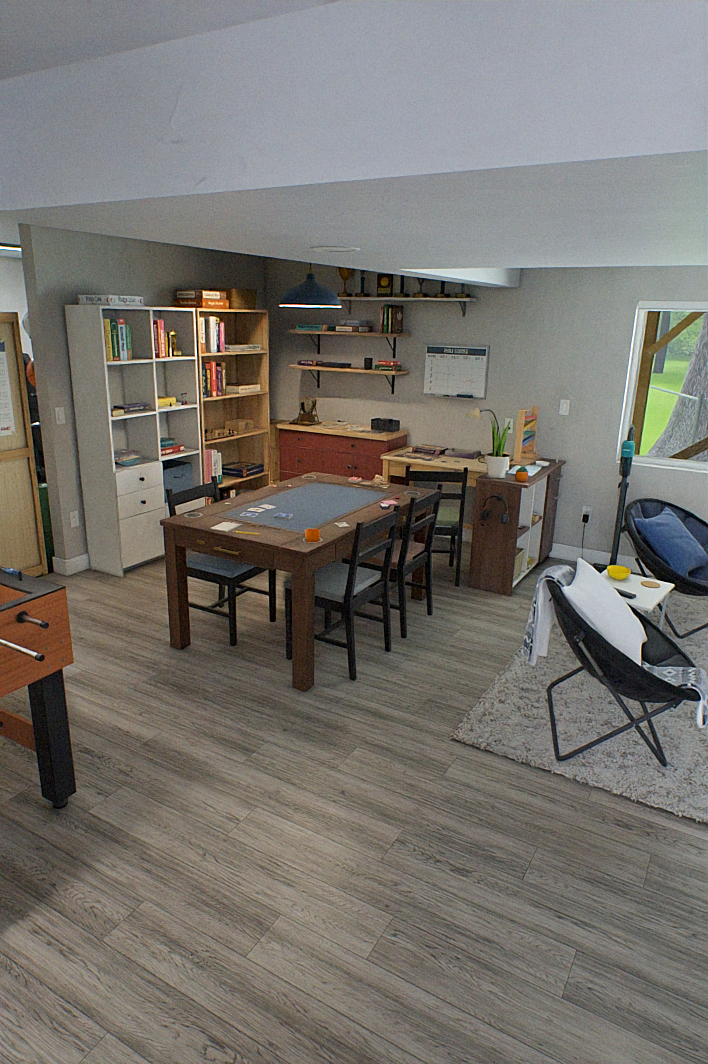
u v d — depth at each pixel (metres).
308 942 2.113
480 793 2.793
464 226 1.844
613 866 2.434
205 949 2.082
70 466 4.857
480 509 4.745
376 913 2.221
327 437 5.956
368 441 5.761
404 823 2.619
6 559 4.704
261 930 2.150
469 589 4.896
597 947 2.118
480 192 1.343
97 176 1.552
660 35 0.969
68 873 2.352
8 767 2.888
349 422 6.267
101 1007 1.902
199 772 2.883
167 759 2.962
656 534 4.226
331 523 3.727
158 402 5.145
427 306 5.628
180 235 2.211
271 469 6.336
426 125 1.161
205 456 5.528
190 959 2.049
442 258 2.848
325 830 2.574
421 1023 1.878
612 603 3.045
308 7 1.209
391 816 2.654
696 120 0.973
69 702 3.376
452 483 5.319
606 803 2.752
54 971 2.002
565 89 1.045
